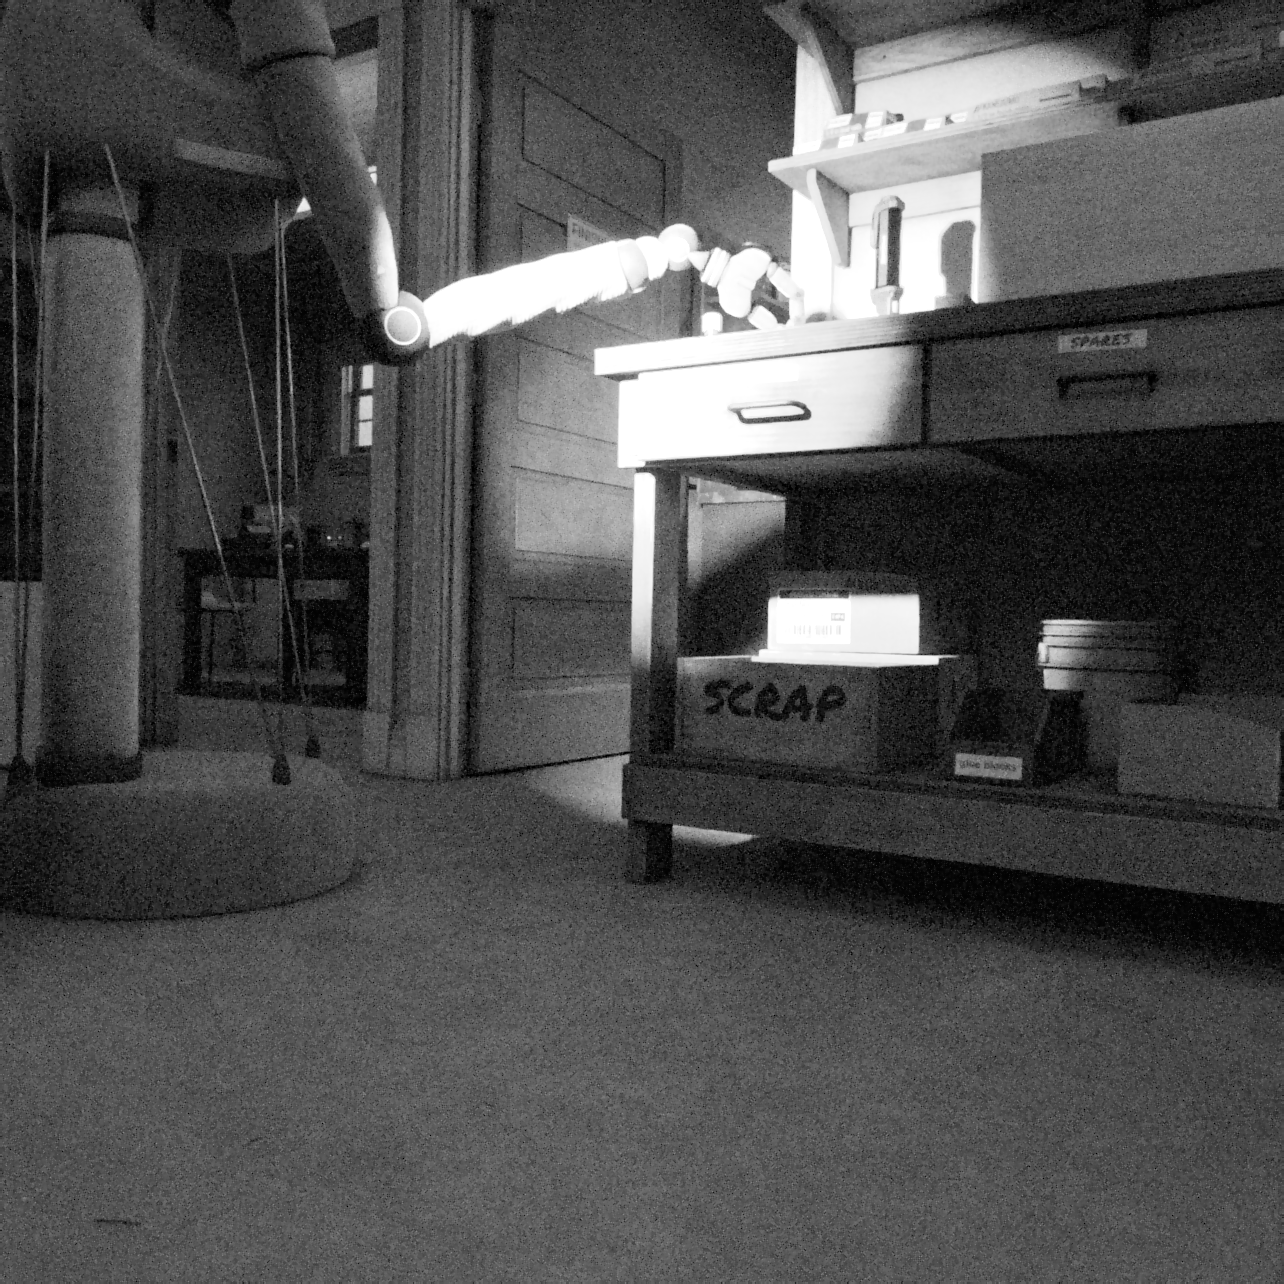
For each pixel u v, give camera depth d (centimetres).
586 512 365.4
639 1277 81.2
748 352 183.2
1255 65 194.8
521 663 341.1
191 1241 84.5
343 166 181.1
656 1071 118.2
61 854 170.8
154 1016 130.8
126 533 179.0
